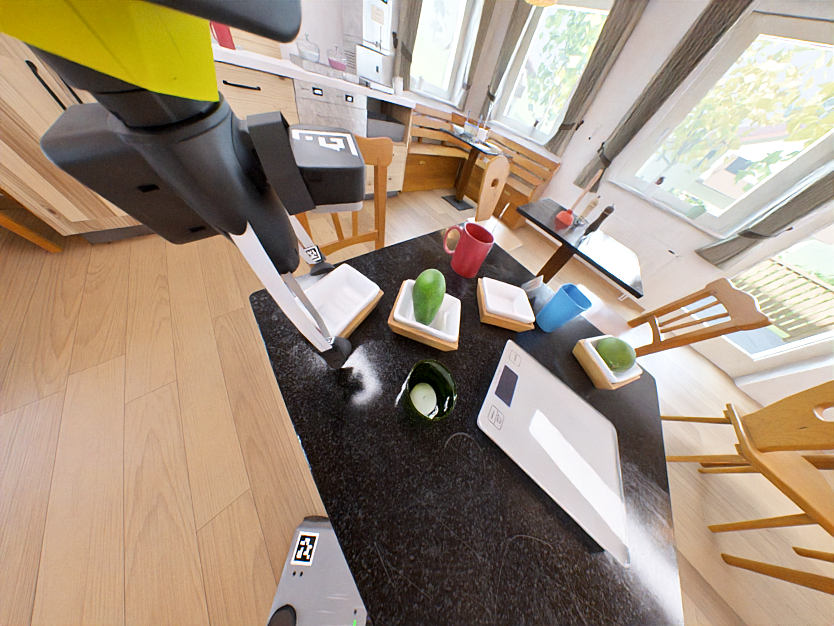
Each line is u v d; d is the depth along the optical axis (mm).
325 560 491
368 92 1428
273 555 560
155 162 73
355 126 1532
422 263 453
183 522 548
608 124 1952
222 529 562
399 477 206
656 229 1962
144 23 53
